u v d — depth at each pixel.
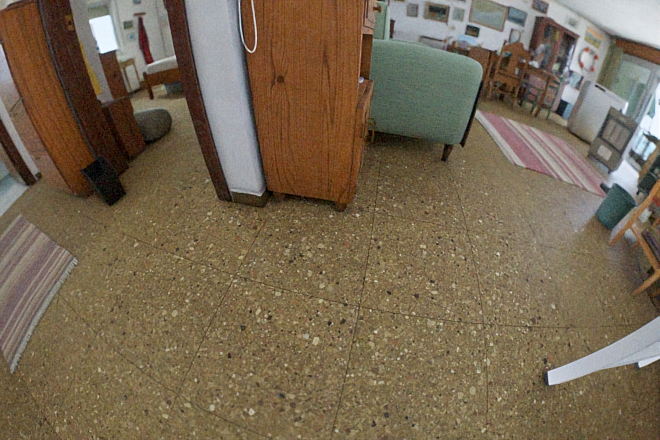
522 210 0.930
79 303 0.529
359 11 0.398
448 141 1.072
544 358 0.447
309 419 0.409
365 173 1.085
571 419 0.285
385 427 0.392
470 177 1.107
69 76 0.590
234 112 0.633
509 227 0.845
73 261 0.642
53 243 0.694
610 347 0.230
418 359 0.508
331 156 0.712
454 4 2.878
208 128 0.682
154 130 1.381
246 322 0.578
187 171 1.107
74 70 0.603
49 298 0.498
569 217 0.905
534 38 2.608
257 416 0.406
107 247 0.724
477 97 0.884
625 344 0.192
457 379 0.458
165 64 2.252
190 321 0.562
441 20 3.194
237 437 0.363
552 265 0.690
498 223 0.862
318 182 0.800
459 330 0.555
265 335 0.556
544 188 1.092
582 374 0.281
